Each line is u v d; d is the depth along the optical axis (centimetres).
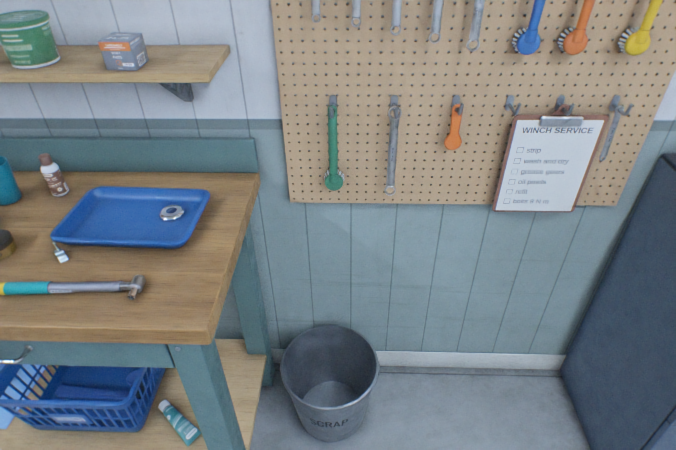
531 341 170.4
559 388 173.0
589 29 100.9
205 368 97.3
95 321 85.9
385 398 170.7
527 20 100.2
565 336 167.9
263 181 131.0
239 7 102.6
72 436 140.4
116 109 118.9
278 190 132.7
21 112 120.4
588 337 157.2
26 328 85.4
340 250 146.1
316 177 127.0
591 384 154.9
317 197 131.2
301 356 163.0
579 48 99.4
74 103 118.3
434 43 99.6
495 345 172.6
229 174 126.1
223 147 121.8
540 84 108.8
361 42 104.3
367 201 131.4
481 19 96.9
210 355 98.9
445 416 164.9
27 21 90.7
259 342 158.8
